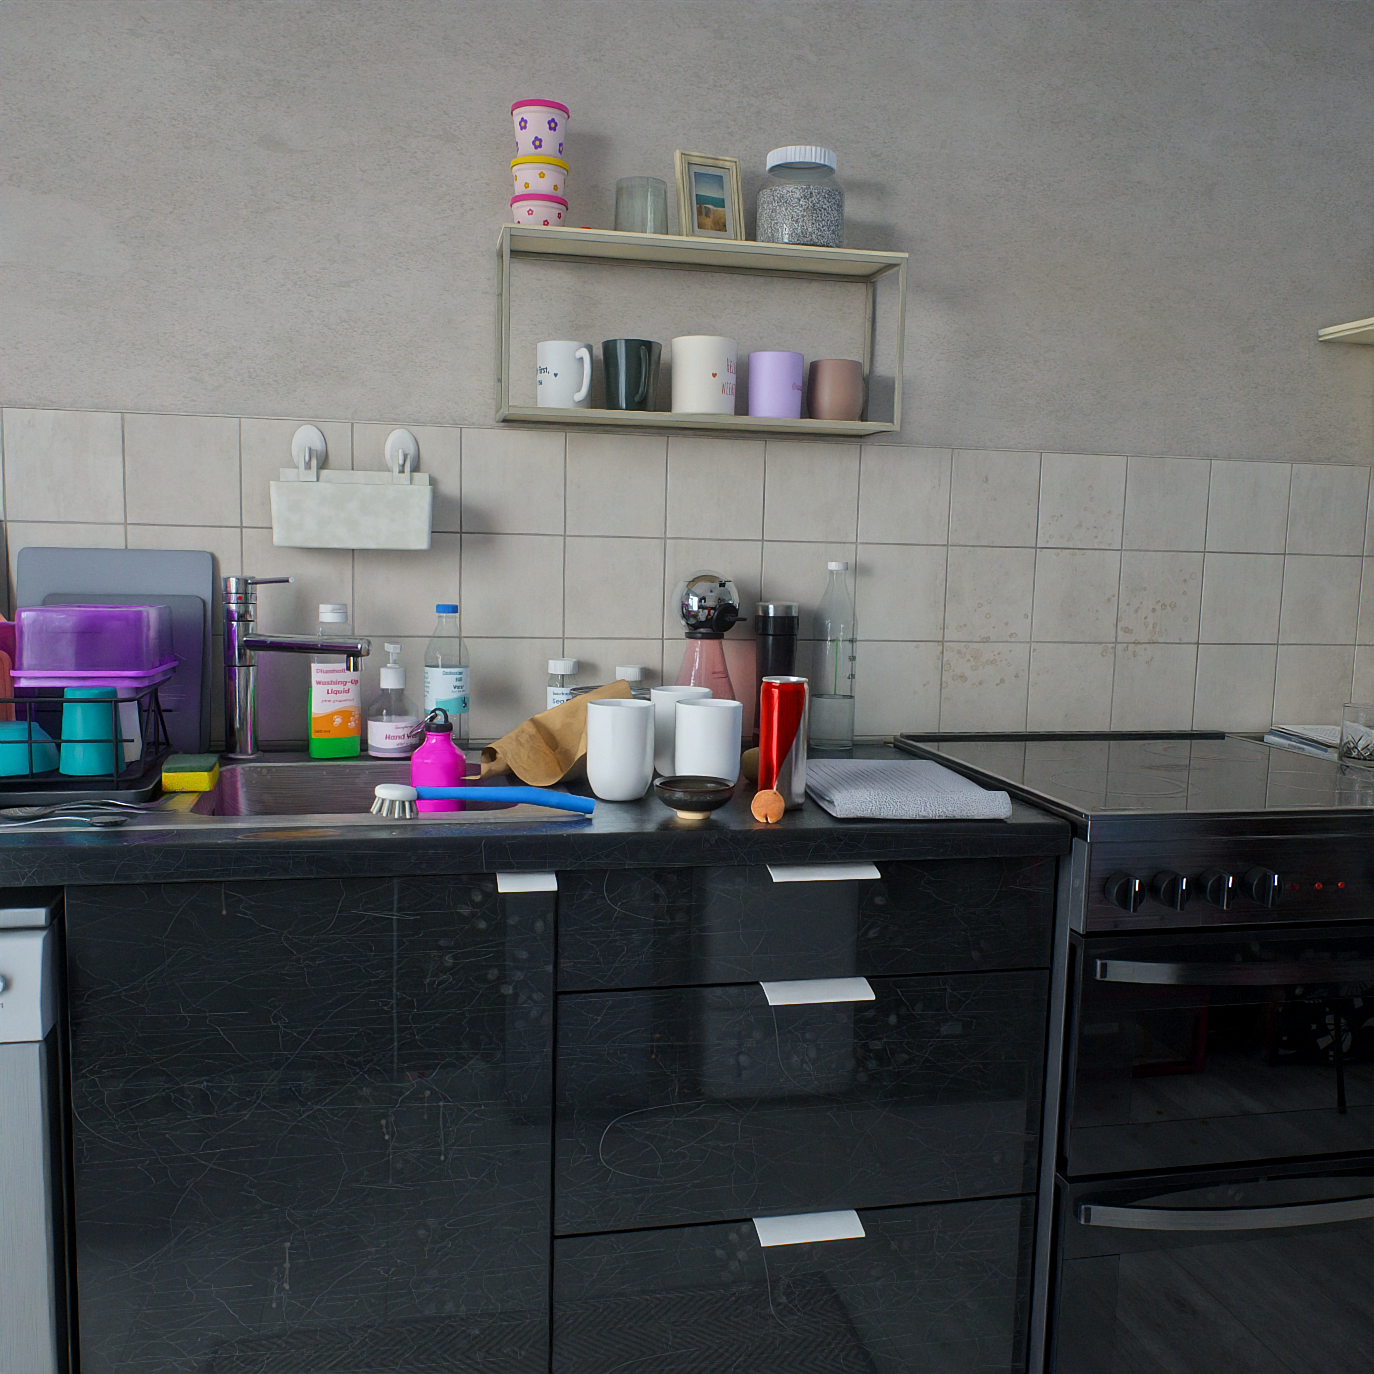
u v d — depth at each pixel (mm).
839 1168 1527
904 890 1502
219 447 1827
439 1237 1426
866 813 1477
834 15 1946
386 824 1409
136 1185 1349
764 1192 1510
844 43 1954
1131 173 2077
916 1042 1529
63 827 1342
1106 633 2158
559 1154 1450
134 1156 1345
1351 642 2261
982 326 2055
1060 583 2129
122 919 1314
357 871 1339
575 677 1975
